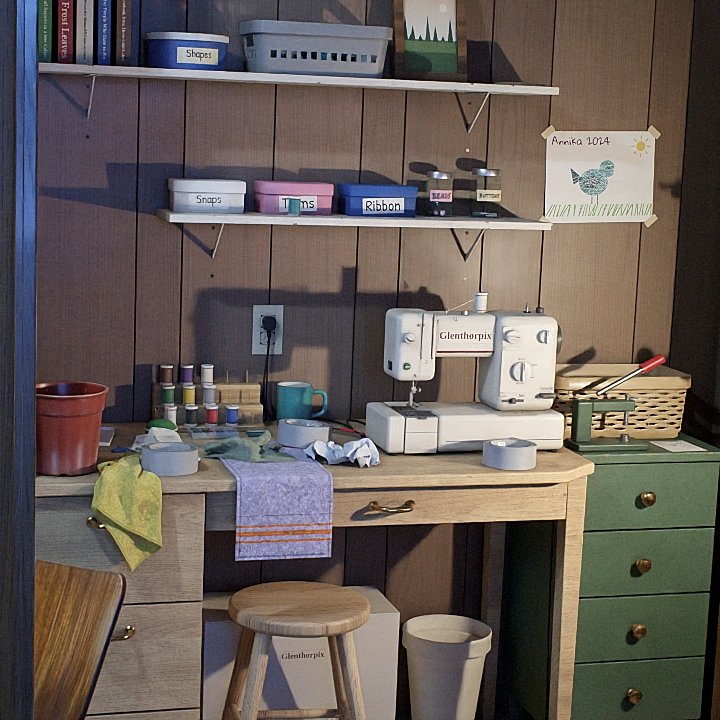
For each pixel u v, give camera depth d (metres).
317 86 3.485
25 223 0.943
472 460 3.226
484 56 3.579
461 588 3.774
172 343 3.488
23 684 0.987
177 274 3.467
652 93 3.705
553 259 3.704
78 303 3.418
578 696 3.526
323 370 3.593
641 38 3.675
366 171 3.546
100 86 3.358
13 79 0.875
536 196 3.667
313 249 3.542
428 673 3.576
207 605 3.459
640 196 3.737
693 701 3.609
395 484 3.062
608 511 3.472
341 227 3.551
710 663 3.901
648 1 3.666
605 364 3.763
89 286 3.419
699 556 3.553
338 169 3.528
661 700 3.586
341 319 3.586
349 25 3.288
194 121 3.424
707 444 3.594
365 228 3.567
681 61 3.712
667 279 3.792
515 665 3.753
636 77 3.688
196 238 3.466
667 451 3.496
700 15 3.707
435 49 3.477
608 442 3.490
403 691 3.768
